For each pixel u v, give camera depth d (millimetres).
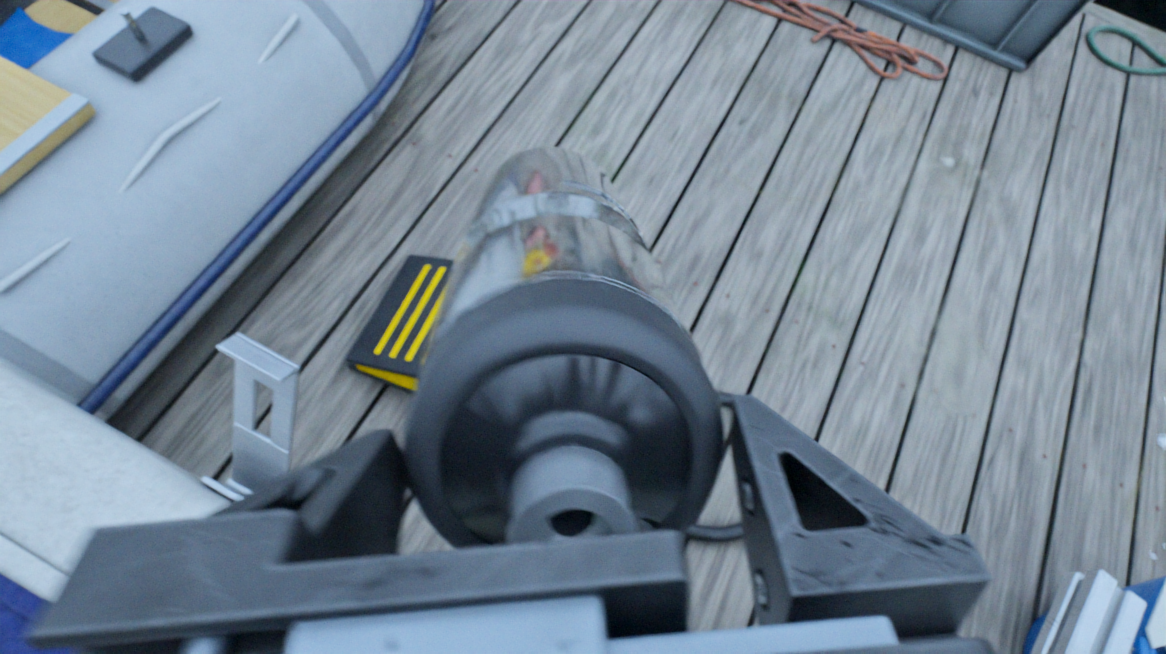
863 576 108
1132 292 1230
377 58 1001
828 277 1172
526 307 134
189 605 87
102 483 385
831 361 1101
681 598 88
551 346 130
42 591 356
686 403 137
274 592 88
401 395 999
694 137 1279
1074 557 1002
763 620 132
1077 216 1297
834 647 84
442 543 916
